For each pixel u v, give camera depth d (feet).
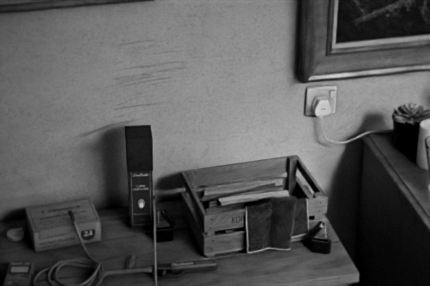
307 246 9.501
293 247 9.495
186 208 9.725
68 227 9.372
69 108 9.499
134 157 9.361
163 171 10.025
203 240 9.257
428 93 10.279
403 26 9.795
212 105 9.810
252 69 9.727
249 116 9.953
